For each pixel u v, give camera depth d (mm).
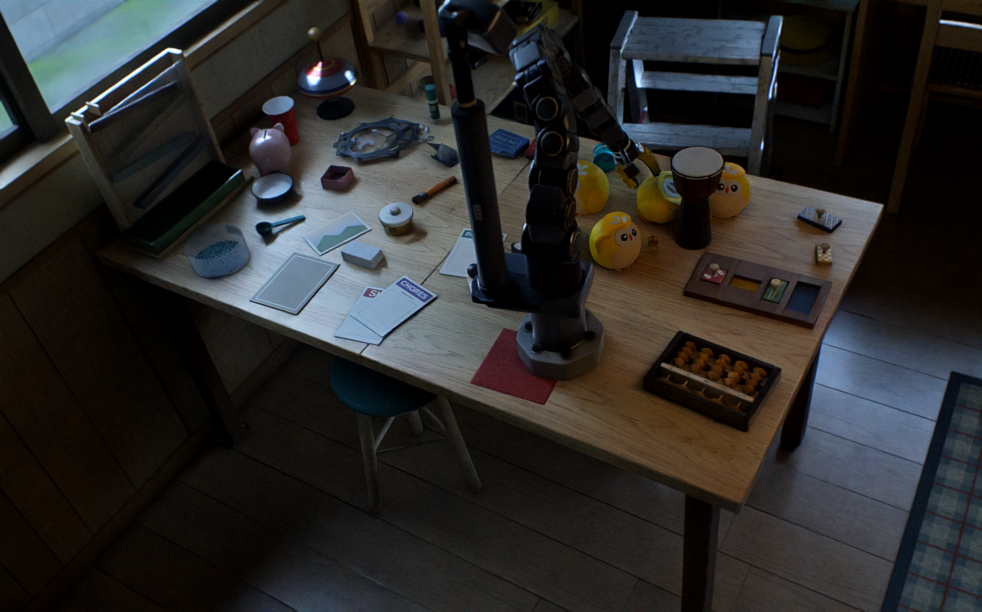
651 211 1980
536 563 2343
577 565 2325
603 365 1777
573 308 1642
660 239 2010
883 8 3114
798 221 1994
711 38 2551
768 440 1610
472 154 1462
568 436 1671
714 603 2213
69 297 2205
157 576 2459
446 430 2352
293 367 2934
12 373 2132
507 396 1752
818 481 2410
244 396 2841
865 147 3347
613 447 1640
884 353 2677
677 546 2329
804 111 3464
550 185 1551
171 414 2605
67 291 2195
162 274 2138
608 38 3625
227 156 2449
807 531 2314
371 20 2844
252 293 2053
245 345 2782
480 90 3117
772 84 2546
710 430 1640
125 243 2213
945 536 2250
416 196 2209
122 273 2317
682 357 1733
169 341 2517
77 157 2118
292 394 2854
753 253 1942
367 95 2579
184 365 2591
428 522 2468
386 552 2421
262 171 2338
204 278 2109
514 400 1743
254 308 2017
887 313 2783
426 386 1820
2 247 2023
